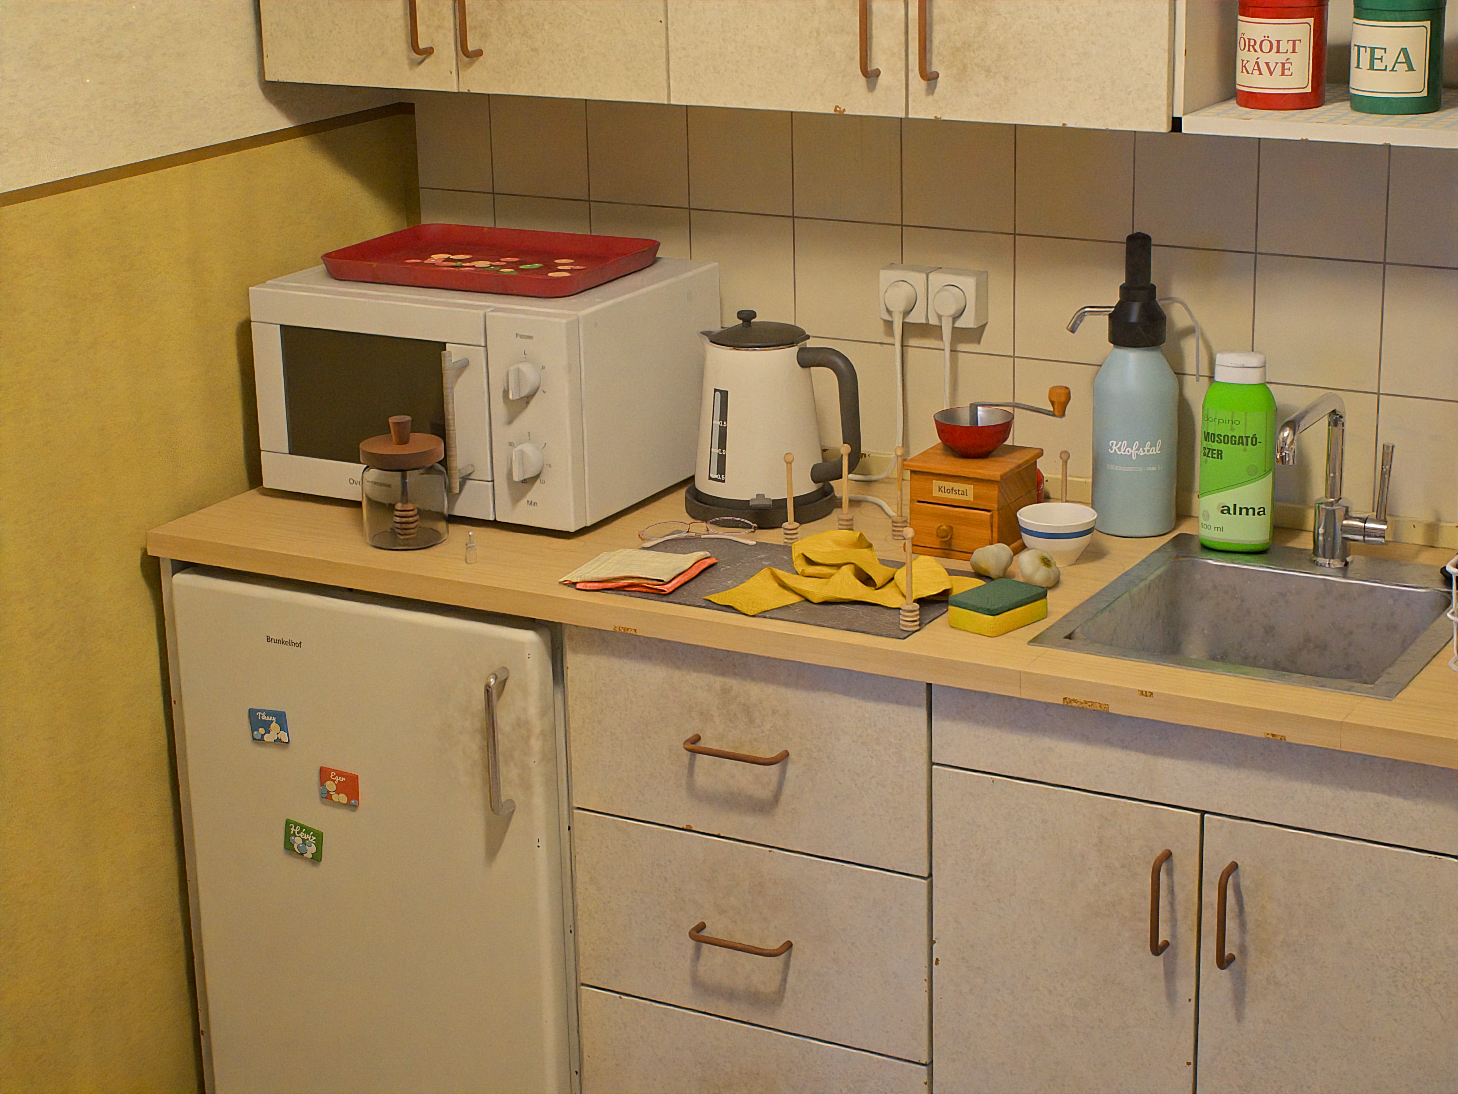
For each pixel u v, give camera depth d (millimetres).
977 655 2893
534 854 3229
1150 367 3223
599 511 3339
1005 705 2897
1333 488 3124
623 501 3384
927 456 3226
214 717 3422
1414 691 2760
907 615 2956
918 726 2951
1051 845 2914
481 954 3310
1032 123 2988
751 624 3005
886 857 3016
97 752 3417
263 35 3463
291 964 3469
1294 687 2779
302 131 3607
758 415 3324
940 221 3419
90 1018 3468
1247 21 2933
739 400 3324
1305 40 2917
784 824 3070
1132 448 3236
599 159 3638
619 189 3635
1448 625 2938
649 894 3189
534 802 3210
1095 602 3039
